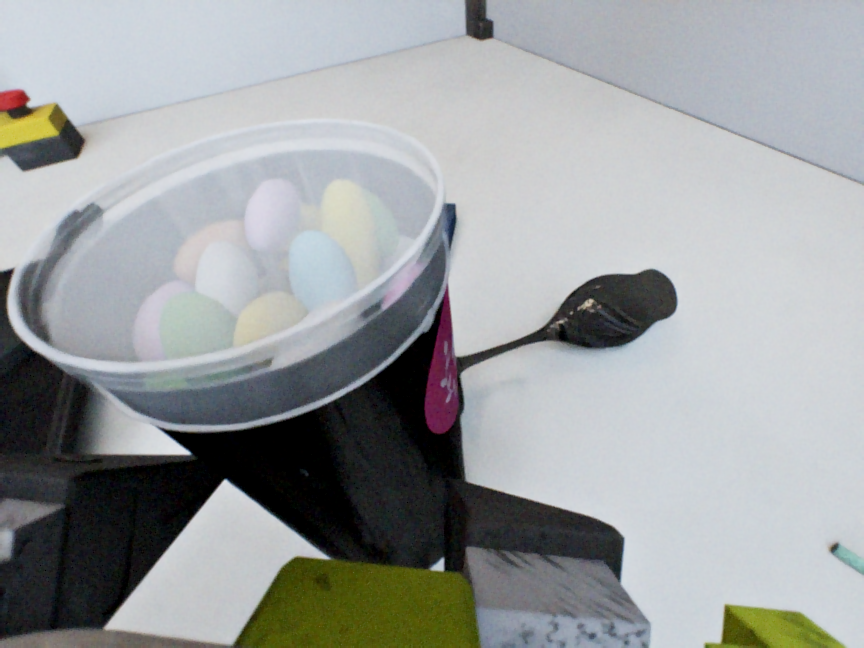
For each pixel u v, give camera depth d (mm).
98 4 551
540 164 414
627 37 493
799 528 178
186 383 81
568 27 571
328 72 693
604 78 547
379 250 96
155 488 85
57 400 220
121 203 443
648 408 223
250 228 90
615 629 50
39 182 500
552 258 315
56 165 531
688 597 166
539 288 294
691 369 237
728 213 332
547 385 239
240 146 517
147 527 83
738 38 386
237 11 615
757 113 394
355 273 89
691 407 221
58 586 64
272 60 673
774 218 322
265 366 77
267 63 673
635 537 182
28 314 257
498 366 251
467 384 244
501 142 456
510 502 84
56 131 512
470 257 325
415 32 733
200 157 505
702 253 302
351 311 78
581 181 385
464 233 347
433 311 75
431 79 620
